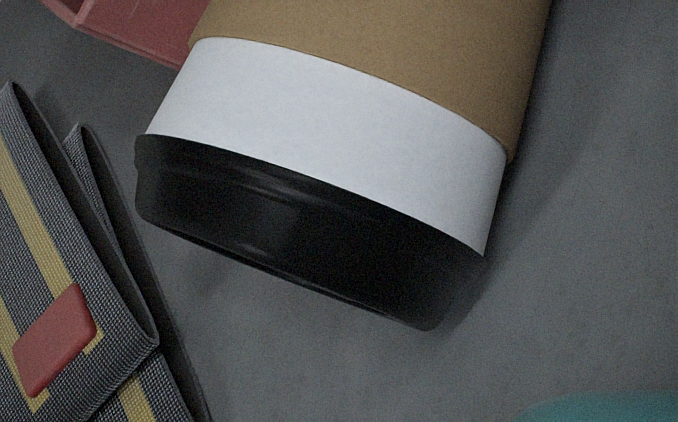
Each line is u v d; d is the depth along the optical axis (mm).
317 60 246
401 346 293
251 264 293
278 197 240
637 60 273
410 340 292
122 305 323
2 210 362
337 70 245
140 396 327
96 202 355
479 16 252
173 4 323
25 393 336
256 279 326
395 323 296
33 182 356
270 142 242
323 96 244
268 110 244
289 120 243
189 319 337
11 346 345
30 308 344
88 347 327
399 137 245
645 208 263
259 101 245
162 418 321
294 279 294
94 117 382
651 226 261
